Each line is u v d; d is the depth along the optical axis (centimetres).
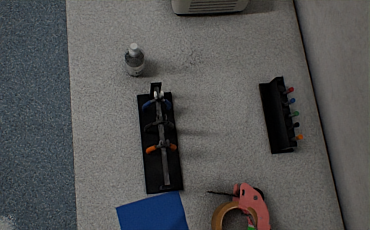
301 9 92.2
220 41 88.6
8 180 158.7
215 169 80.2
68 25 84.6
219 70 86.5
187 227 76.0
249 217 72.3
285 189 81.0
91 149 77.9
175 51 86.4
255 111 85.0
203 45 87.7
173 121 81.0
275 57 89.4
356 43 71.3
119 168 77.6
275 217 79.1
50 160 163.1
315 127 85.9
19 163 161.1
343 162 79.9
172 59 85.7
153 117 80.6
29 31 177.8
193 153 80.5
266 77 87.6
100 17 86.2
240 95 85.6
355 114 73.9
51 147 164.7
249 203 73.1
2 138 163.0
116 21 86.5
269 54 89.4
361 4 68.7
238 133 83.0
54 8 182.6
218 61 87.1
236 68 87.3
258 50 89.3
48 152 163.9
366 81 69.4
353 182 76.9
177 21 88.5
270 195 80.2
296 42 91.3
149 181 76.9
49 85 172.0
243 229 77.6
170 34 87.4
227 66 87.1
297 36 91.8
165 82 84.0
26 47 175.5
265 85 86.2
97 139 78.6
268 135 83.4
